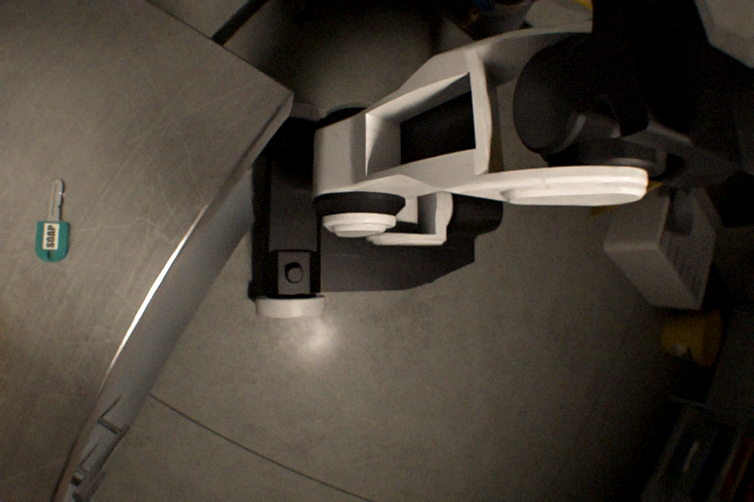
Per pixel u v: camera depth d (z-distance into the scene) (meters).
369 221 0.503
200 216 0.208
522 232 1.358
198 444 0.998
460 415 1.260
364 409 1.157
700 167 0.241
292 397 1.092
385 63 1.216
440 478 1.233
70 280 0.182
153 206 0.199
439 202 0.869
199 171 0.208
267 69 1.096
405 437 1.196
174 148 0.203
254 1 1.011
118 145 0.193
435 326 1.238
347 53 1.176
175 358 0.994
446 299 1.252
